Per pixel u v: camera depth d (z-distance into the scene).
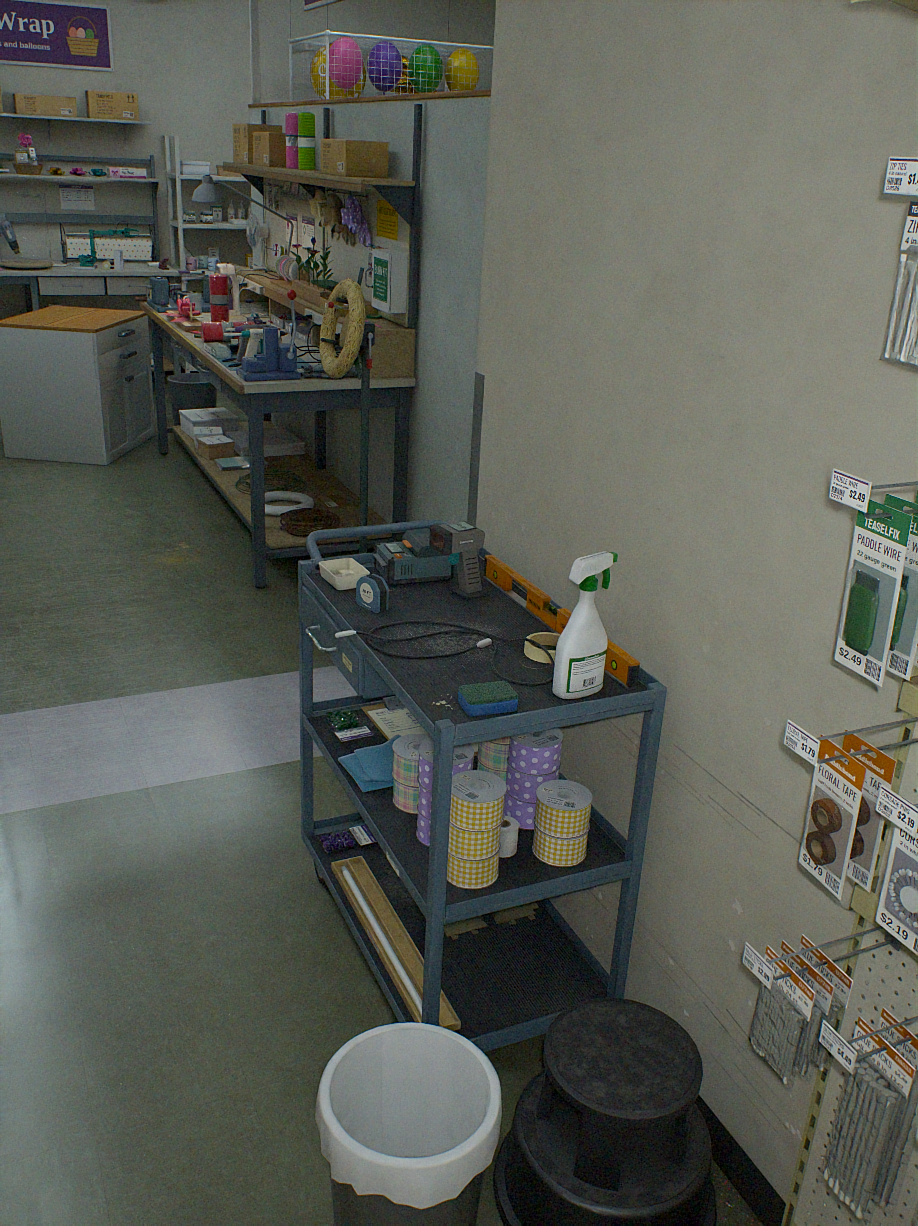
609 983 2.284
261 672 3.973
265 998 2.464
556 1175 1.869
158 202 8.302
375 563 2.546
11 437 6.352
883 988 1.548
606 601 2.237
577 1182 1.859
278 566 4.972
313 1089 2.234
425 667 2.084
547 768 2.210
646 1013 1.993
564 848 2.131
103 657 4.026
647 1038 1.936
